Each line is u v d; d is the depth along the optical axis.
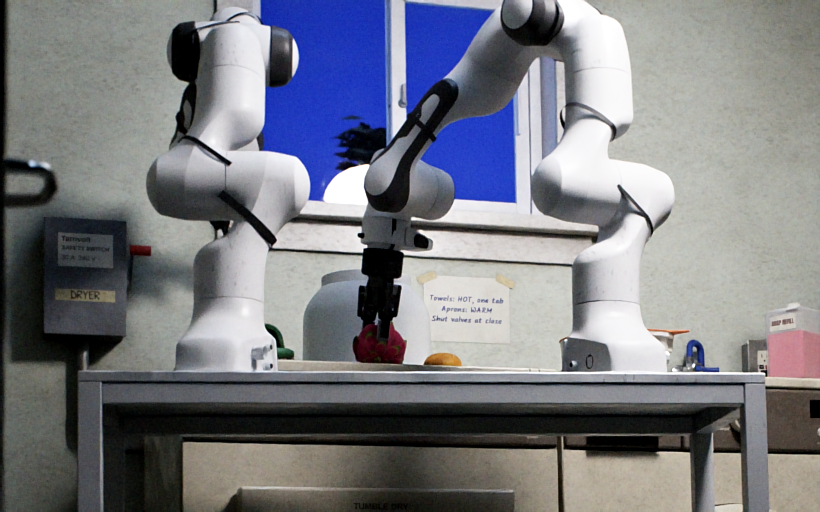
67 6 3.812
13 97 3.758
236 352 2.704
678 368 4.160
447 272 4.016
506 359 4.039
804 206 4.310
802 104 4.335
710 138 4.250
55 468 3.712
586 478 3.313
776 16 4.337
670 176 4.208
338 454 3.173
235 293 2.786
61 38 3.801
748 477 2.727
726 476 3.400
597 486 3.318
